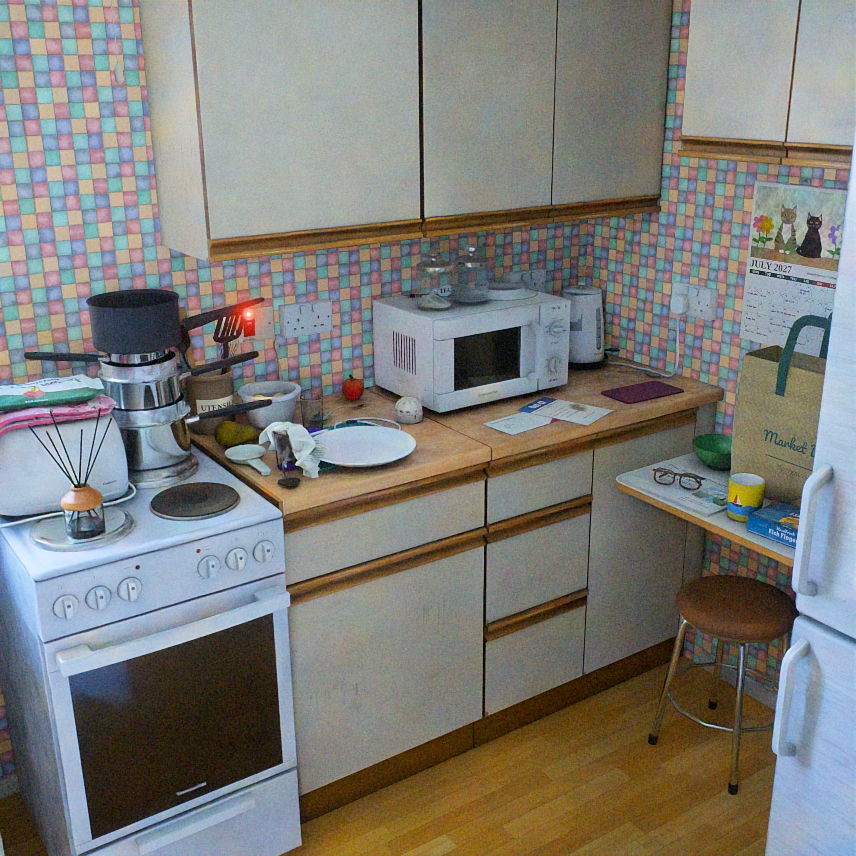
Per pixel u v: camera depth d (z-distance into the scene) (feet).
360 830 8.203
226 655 6.986
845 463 6.155
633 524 9.338
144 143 7.816
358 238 7.955
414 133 7.945
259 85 7.144
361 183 7.804
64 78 7.372
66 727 6.452
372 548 7.709
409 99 7.839
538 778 8.784
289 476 7.487
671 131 9.384
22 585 6.410
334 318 9.177
